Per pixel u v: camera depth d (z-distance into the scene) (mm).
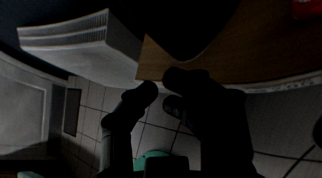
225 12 292
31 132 2145
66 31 705
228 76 296
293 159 817
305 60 252
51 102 2157
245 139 83
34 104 2049
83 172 2076
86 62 855
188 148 1137
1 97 1848
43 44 857
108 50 596
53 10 755
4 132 1967
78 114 2055
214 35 305
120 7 573
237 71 288
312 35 252
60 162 2491
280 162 838
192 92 121
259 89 283
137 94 142
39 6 787
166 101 155
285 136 827
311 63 249
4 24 1231
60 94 2189
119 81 1100
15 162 2154
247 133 86
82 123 2014
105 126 124
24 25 1055
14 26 1161
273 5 274
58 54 851
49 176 2157
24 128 2078
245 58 283
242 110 96
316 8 236
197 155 1099
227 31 300
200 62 325
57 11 746
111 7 588
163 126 1258
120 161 103
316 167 789
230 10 297
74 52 735
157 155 1254
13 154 2106
